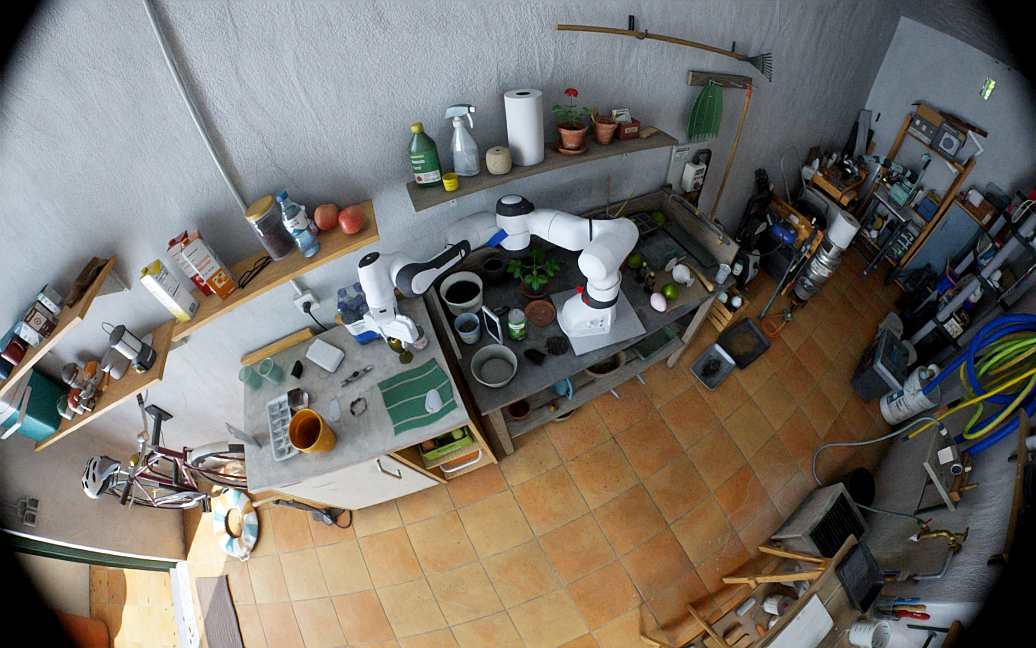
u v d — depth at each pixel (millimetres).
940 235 1460
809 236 1690
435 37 689
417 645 987
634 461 1625
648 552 1276
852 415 1472
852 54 1259
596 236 956
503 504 1537
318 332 1256
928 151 1421
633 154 1313
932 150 1233
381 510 1508
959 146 947
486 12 681
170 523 1099
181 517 1230
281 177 768
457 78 811
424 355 1129
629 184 1441
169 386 972
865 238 2669
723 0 806
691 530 1309
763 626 684
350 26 567
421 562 1319
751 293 2284
